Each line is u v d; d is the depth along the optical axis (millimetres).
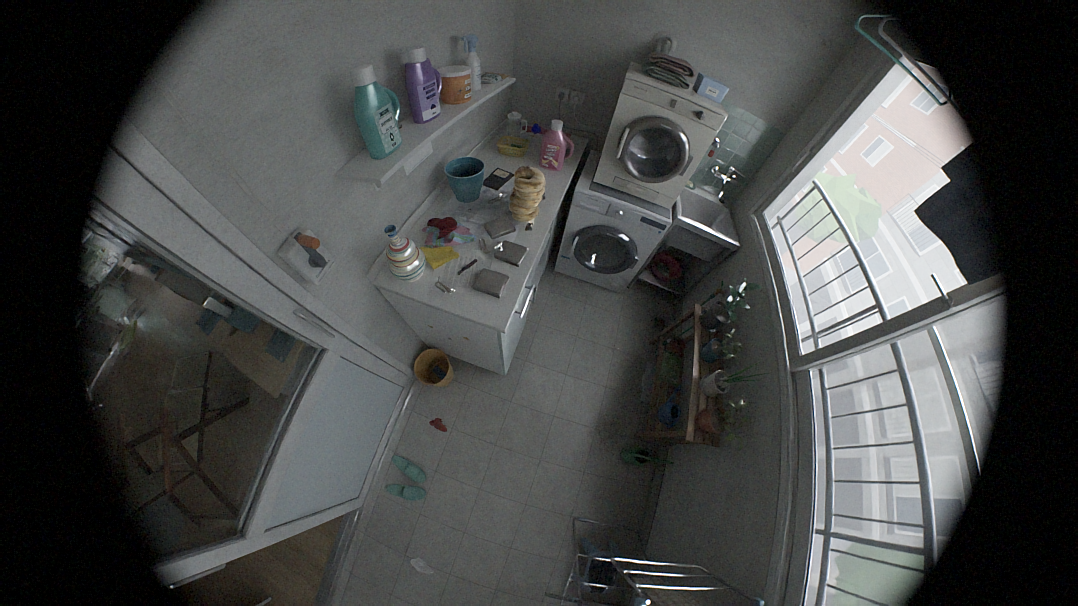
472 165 1073
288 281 527
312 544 1005
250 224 381
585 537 1267
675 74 788
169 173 192
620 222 1448
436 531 1199
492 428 1528
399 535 1150
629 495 1409
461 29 704
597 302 2017
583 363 1784
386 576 1017
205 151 237
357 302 855
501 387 1650
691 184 1500
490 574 1119
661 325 2057
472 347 1225
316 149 471
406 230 994
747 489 772
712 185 1502
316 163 490
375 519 1167
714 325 1253
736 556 650
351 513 1152
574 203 1432
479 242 1018
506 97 1354
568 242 1745
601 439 1563
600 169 1268
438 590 1030
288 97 338
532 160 1339
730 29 715
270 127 336
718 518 836
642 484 1445
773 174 1108
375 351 1048
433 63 690
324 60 363
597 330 1909
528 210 1041
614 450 1537
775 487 655
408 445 1408
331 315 728
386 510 1206
